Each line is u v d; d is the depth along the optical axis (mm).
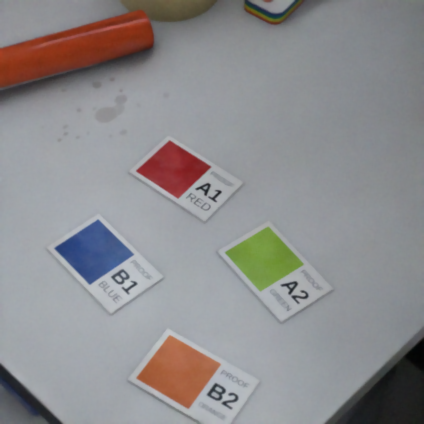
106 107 1204
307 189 1147
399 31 1289
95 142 1174
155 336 1038
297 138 1187
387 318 1059
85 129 1185
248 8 1294
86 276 1072
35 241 1097
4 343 1028
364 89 1233
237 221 1120
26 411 1774
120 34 1214
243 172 1157
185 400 998
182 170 1153
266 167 1162
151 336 1038
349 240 1111
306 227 1118
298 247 1104
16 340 1031
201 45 1264
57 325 1042
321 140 1187
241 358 1028
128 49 1225
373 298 1071
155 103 1210
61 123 1188
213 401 998
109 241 1097
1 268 1077
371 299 1071
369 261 1097
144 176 1147
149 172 1150
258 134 1189
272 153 1174
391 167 1168
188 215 1122
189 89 1224
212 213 1122
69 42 1200
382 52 1268
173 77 1234
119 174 1150
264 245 1101
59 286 1067
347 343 1041
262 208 1131
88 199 1130
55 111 1198
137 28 1220
